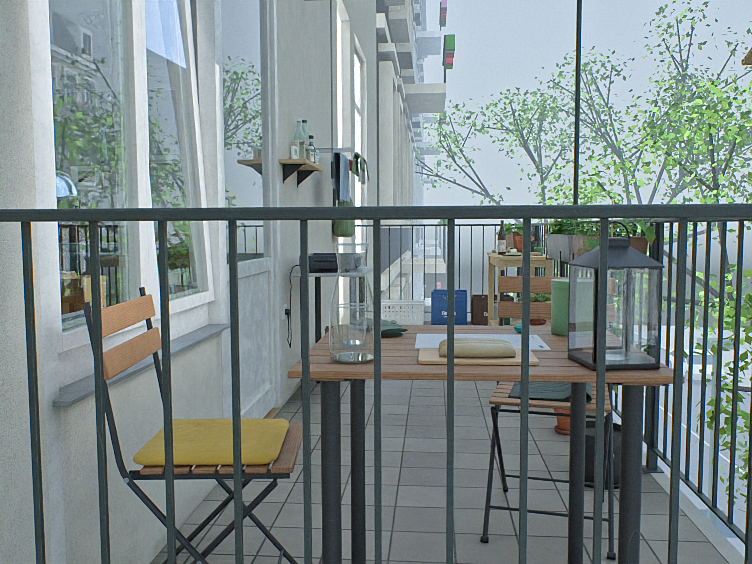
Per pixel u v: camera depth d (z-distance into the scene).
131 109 1.972
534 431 3.313
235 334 1.168
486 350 1.347
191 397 2.373
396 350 1.491
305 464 1.175
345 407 3.773
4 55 1.331
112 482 1.789
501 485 2.622
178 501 2.253
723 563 2.007
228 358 2.794
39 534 1.230
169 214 1.145
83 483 1.640
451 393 1.143
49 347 1.490
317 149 4.477
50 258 1.493
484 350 1.347
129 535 1.890
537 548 2.107
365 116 8.563
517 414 3.615
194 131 2.586
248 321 3.245
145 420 1.993
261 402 3.422
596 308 1.259
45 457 1.475
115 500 1.806
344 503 2.458
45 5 1.511
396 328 1.667
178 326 2.382
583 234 3.204
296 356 4.187
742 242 1.978
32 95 1.425
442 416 3.584
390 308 6.936
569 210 1.087
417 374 1.263
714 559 2.032
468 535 2.198
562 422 3.263
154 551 2.060
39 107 1.450
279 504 2.452
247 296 3.227
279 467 1.526
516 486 2.611
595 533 1.140
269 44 3.573
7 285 1.342
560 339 1.626
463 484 2.634
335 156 4.808
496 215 1.098
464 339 1.428
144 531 1.988
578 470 1.782
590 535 2.194
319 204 5.022
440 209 1.105
